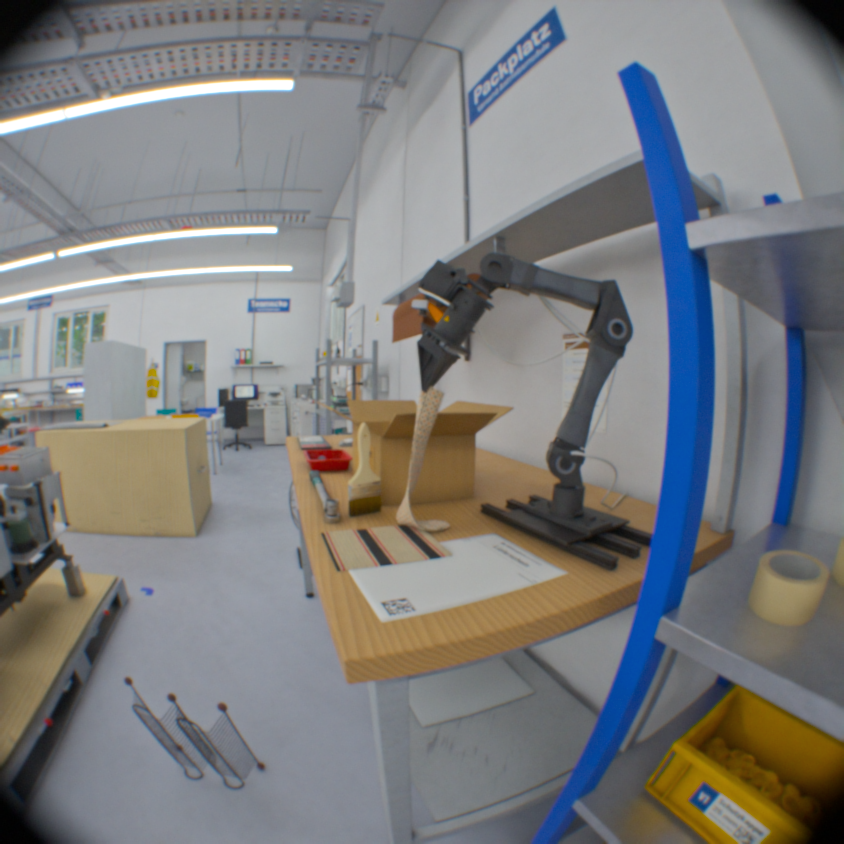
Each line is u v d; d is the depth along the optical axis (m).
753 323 0.613
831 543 0.373
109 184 3.809
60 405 5.453
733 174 0.554
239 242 7.186
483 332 1.773
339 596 0.504
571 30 0.851
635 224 0.805
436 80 2.093
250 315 7.495
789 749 0.251
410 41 2.365
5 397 5.191
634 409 0.991
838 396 0.421
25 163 2.235
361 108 2.198
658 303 0.877
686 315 0.314
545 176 1.239
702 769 0.274
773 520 0.526
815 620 0.224
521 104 1.278
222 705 0.713
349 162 4.980
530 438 1.468
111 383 3.925
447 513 0.880
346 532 0.740
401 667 0.389
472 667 1.266
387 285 3.228
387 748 0.444
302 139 3.971
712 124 0.548
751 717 0.345
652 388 0.926
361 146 2.414
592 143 0.976
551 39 0.964
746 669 0.215
